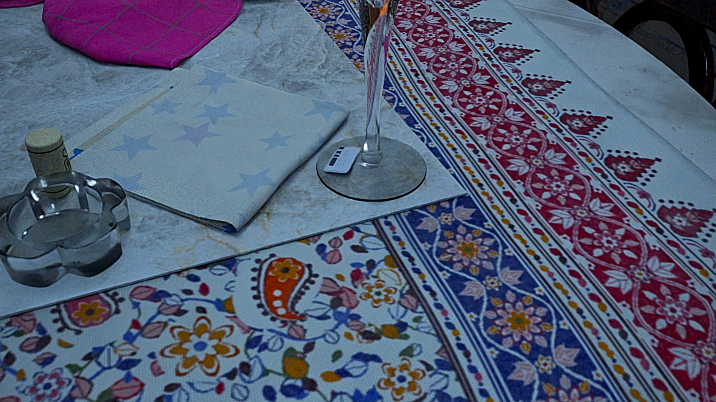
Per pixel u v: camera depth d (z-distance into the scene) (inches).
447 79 22.75
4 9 26.25
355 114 20.80
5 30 24.85
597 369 13.69
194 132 19.59
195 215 16.72
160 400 12.97
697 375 13.62
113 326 14.35
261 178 17.58
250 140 19.32
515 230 16.91
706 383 13.48
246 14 26.25
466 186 18.26
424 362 13.75
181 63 23.12
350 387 13.26
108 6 24.51
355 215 17.12
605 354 13.98
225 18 25.76
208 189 17.56
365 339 14.19
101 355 13.76
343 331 14.34
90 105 20.95
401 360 13.78
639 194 18.08
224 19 25.68
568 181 18.50
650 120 21.03
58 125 20.06
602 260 16.13
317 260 15.98
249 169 18.17
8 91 21.52
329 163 18.55
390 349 13.99
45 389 13.12
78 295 14.89
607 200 17.89
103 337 14.12
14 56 23.32
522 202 17.77
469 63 23.64
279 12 26.44
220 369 13.54
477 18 26.46
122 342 14.02
